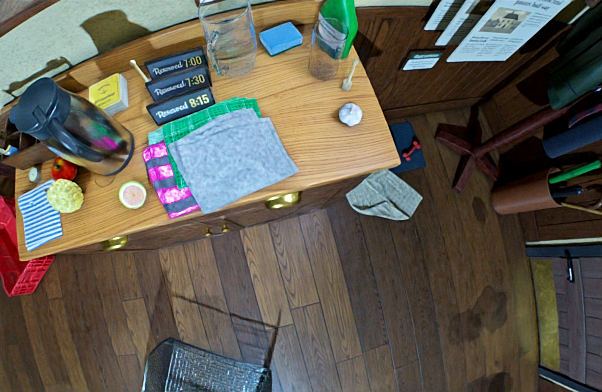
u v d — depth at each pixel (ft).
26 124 0.975
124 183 1.633
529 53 3.018
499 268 4.555
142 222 1.756
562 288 3.620
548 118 2.672
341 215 4.735
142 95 1.918
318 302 4.492
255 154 1.702
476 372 4.195
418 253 4.623
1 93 1.547
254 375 4.266
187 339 4.364
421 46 2.752
